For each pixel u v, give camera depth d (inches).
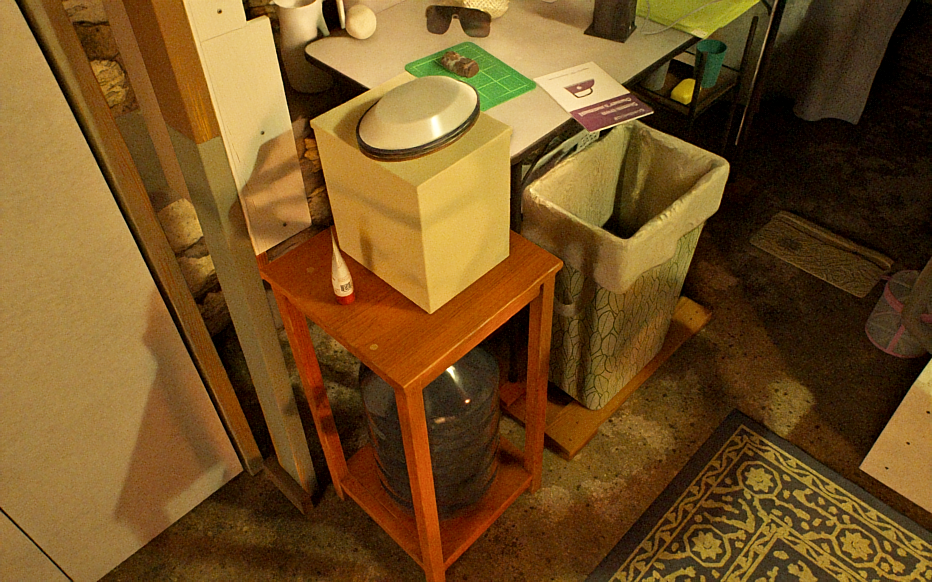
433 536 54.99
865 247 88.18
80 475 54.51
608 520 65.56
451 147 39.76
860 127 105.79
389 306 45.01
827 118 107.54
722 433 71.23
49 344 47.38
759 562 62.58
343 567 63.21
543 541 64.35
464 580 62.19
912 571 61.95
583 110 56.30
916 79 113.95
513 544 64.22
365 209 42.99
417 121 38.64
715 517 65.38
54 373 48.69
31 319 45.66
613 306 59.44
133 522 60.98
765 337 79.62
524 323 81.68
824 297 83.45
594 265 56.45
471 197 41.51
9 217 41.72
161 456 59.51
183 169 44.87
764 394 74.53
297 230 49.83
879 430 71.44
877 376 75.81
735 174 94.52
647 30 64.82
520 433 71.86
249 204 45.82
